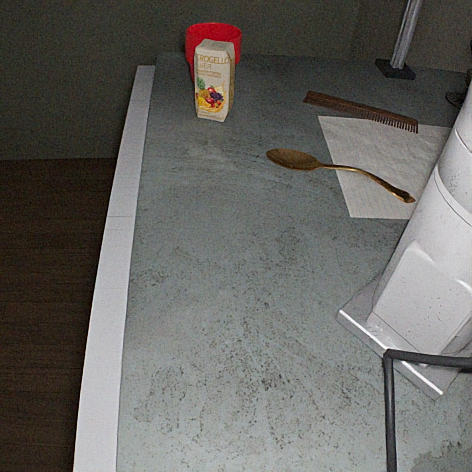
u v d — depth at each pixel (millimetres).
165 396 294
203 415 287
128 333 328
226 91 523
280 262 393
